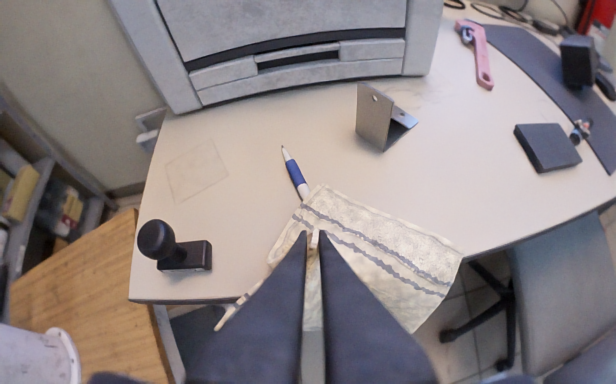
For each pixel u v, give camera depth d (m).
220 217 0.243
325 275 0.105
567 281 0.342
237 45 0.251
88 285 0.291
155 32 0.214
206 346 0.061
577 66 0.224
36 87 0.563
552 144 0.211
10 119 0.612
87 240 0.332
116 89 0.703
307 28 0.241
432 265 0.177
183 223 0.246
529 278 0.384
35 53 0.456
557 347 0.285
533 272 0.384
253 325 0.071
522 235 0.186
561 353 0.274
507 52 0.337
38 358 0.168
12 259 0.535
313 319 0.212
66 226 0.907
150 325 0.257
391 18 0.230
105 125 0.825
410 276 0.178
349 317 0.074
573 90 0.273
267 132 0.291
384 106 0.206
